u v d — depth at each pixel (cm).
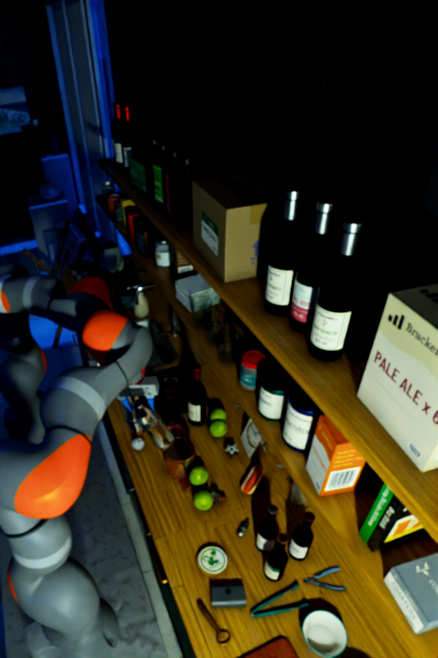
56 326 408.3
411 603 72.7
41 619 98.6
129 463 166.7
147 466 164.9
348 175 97.9
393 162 84.7
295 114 109.7
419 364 63.4
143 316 243.2
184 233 146.3
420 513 63.2
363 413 78.2
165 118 198.3
